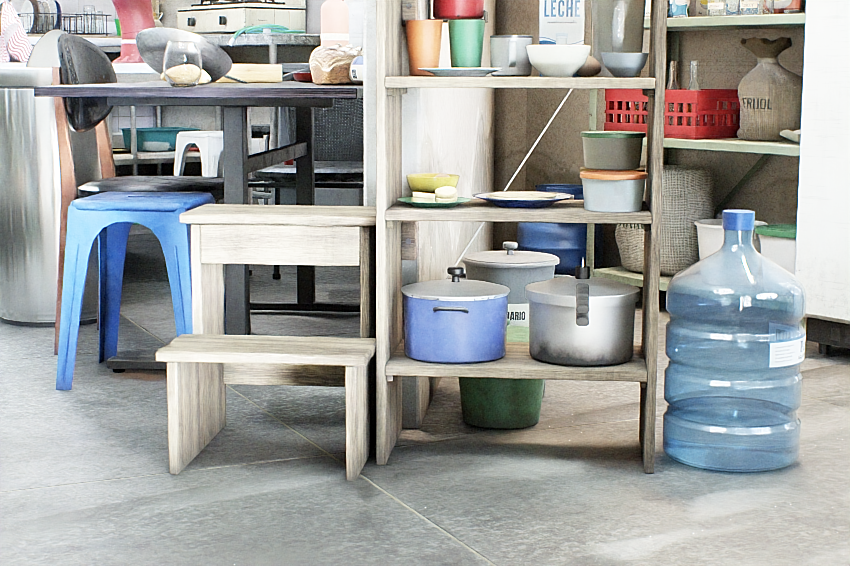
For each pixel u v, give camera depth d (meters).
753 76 4.369
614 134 2.812
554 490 2.657
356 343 2.792
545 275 3.302
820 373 3.685
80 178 4.260
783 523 2.470
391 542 2.364
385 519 2.483
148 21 5.691
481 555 2.305
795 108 4.319
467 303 2.772
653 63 2.735
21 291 4.281
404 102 3.003
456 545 2.350
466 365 2.787
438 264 3.469
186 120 7.783
